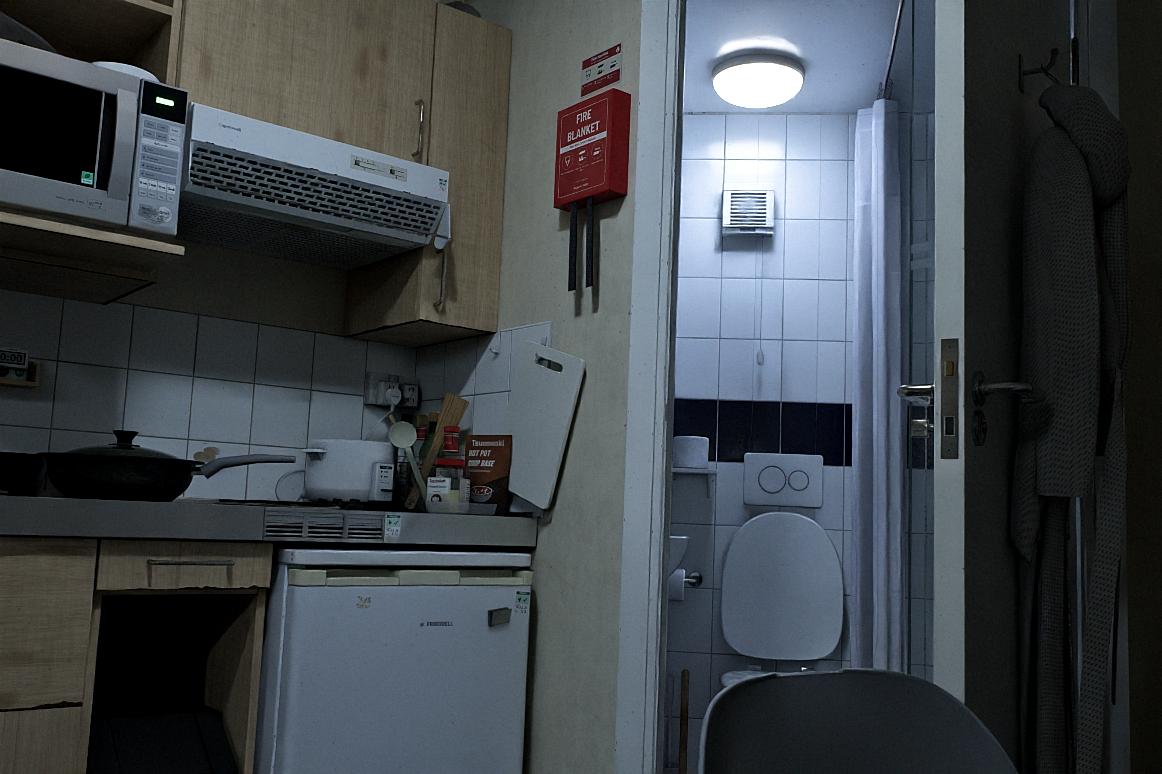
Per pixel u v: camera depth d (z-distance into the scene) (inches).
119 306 99.29
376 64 100.57
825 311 136.55
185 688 92.80
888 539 119.29
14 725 71.58
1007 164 70.00
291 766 80.13
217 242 103.87
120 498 83.00
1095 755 63.50
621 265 93.53
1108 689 83.69
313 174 91.47
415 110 102.90
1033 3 78.43
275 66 94.26
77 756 73.86
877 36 117.59
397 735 85.58
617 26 97.54
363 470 103.16
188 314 103.22
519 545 97.06
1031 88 76.92
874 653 116.65
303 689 80.95
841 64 125.01
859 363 126.21
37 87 77.06
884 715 39.36
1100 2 90.23
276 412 108.08
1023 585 67.46
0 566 71.68
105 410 97.93
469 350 110.49
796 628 129.67
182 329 102.76
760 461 134.61
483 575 93.55
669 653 133.44
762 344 136.87
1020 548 65.54
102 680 95.94
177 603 96.47
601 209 96.52
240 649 84.67
